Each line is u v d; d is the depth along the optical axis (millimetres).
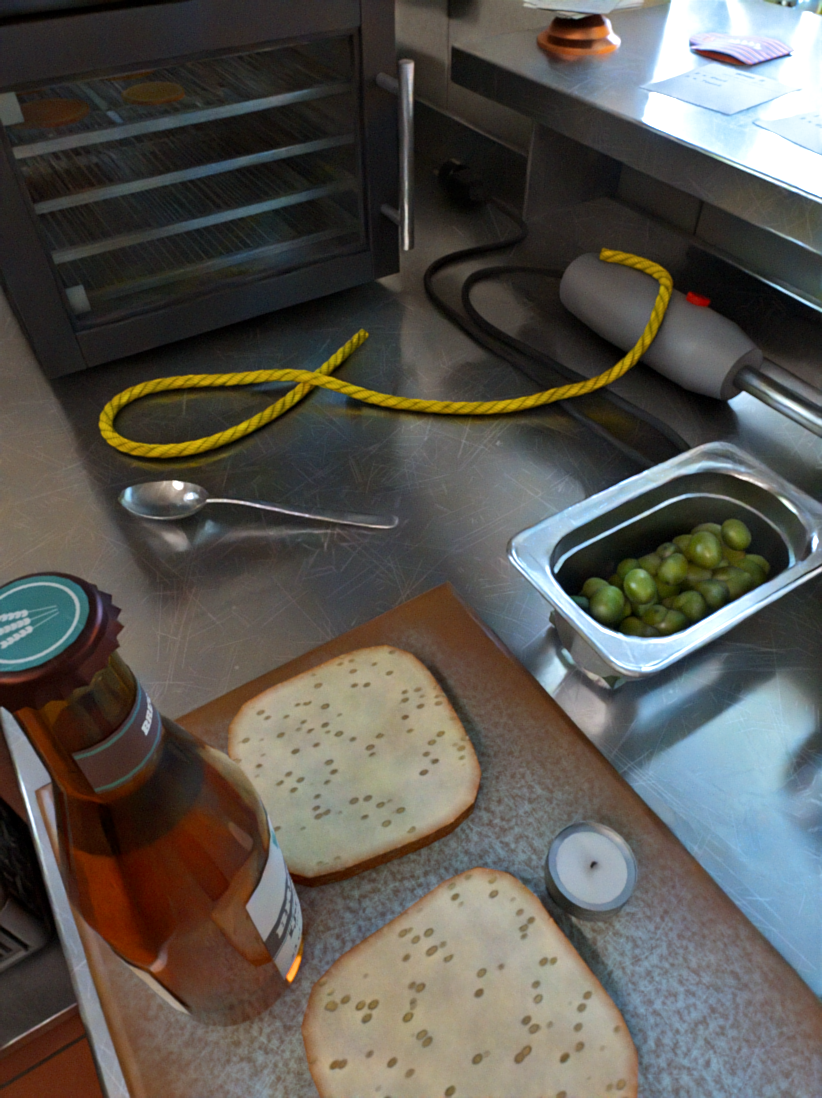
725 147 476
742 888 344
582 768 369
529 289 718
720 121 508
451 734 368
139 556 487
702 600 417
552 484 531
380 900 328
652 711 407
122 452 558
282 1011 300
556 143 647
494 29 779
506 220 820
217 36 506
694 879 333
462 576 473
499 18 766
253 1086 283
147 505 512
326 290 678
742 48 601
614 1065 276
